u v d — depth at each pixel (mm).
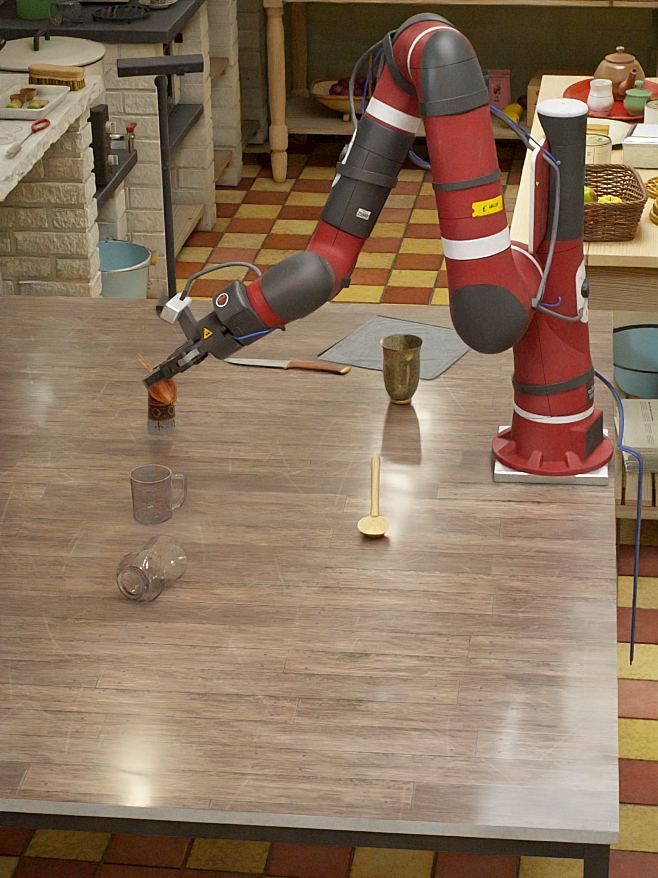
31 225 5625
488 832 2619
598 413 3540
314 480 3527
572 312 3426
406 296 6524
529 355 3465
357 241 3357
